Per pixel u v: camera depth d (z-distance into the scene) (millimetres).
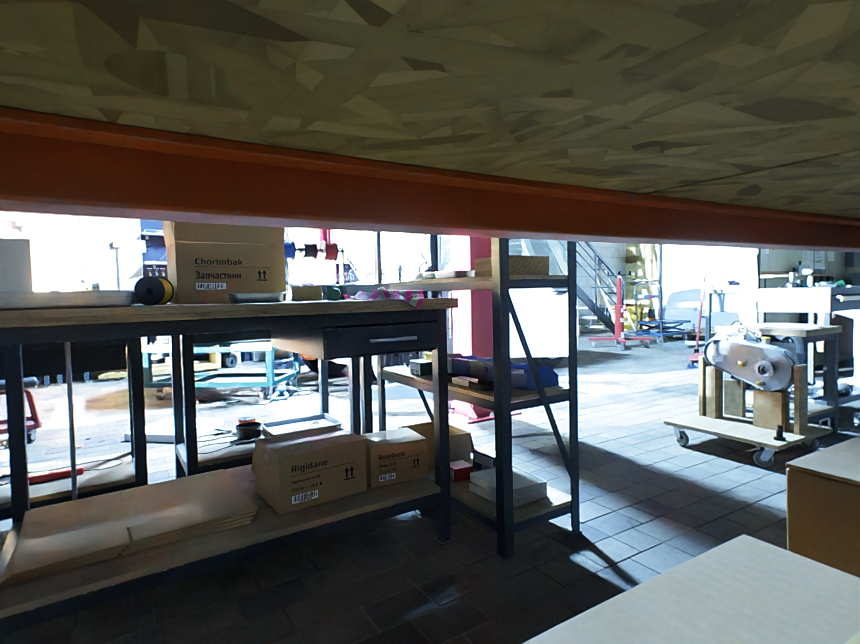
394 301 1611
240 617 1415
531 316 4747
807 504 395
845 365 5486
